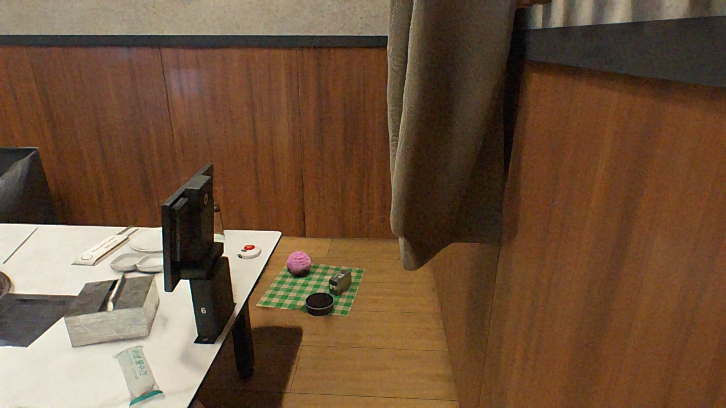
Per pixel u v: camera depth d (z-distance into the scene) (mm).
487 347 833
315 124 1849
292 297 1561
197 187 744
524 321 623
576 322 458
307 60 1757
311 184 1948
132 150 1939
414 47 653
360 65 1752
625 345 366
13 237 1217
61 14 1749
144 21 1740
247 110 1845
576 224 463
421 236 752
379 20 1688
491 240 792
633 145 361
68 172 1996
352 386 1163
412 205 727
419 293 1590
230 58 1772
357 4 1672
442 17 642
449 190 728
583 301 443
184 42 1752
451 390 1151
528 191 619
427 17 637
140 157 1949
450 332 1274
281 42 1730
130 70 1813
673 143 311
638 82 356
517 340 653
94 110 1884
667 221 315
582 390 441
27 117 1913
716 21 263
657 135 329
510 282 695
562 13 513
